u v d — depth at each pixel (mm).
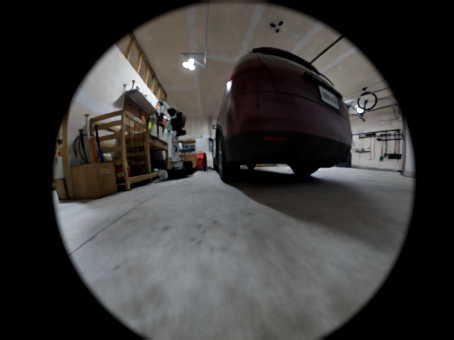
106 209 443
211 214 467
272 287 147
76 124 486
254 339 68
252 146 662
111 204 529
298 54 1541
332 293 104
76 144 531
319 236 263
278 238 287
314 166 904
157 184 1310
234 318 100
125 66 919
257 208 514
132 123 1485
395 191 459
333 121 632
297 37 1112
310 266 175
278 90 541
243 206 548
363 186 739
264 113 566
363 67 1122
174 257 220
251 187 977
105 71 614
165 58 1560
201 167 3747
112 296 84
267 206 531
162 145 2069
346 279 116
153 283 142
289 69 534
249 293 141
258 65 534
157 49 1254
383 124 2558
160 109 1572
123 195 760
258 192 800
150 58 1418
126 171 917
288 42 1284
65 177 458
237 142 691
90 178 580
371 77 1250
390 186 610
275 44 1398
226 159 996
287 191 785
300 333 63
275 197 663
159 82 2286
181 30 988
